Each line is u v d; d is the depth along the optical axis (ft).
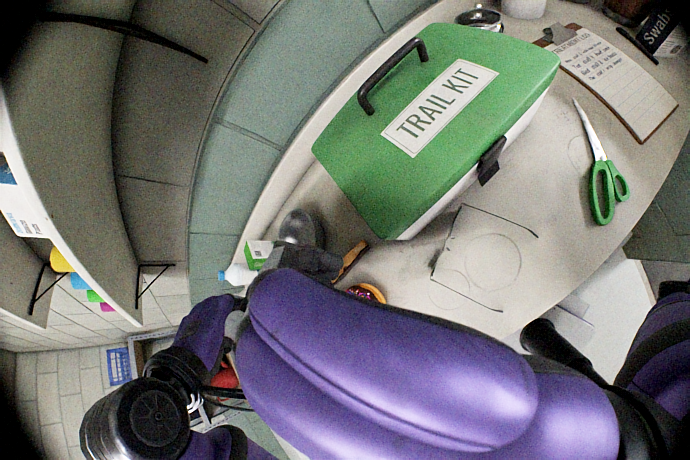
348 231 1.151
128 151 0.407
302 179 1.530
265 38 0.476
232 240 1.735
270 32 0.458
